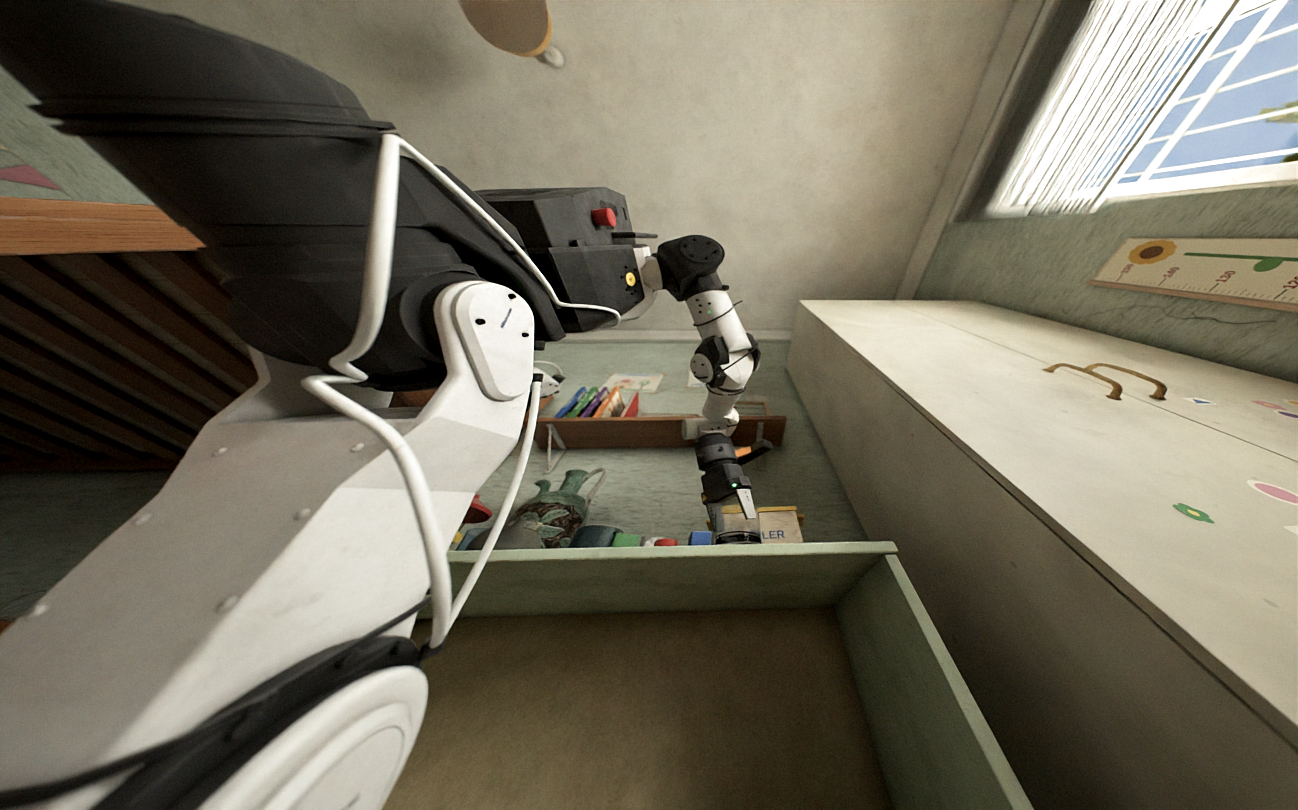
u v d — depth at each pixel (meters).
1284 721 0.187
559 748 0.421
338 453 0.175
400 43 1.210
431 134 1.397
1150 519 0.317
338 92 0.169
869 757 0.416
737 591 0.497
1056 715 0.314
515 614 0.558
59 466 0.887
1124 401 0.548
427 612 0.532
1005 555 0.370
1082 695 0.291
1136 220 0.885
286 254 0.166
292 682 0.133
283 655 0.141
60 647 0.121
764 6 1.172
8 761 0.101
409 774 0.399
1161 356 0.761
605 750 0.419
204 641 0.122
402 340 0.202
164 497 0.160
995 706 0.385
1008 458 0.403
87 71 0.119
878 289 1.966
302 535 0.149
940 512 0.481
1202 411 0.518
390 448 0.153
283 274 0.170
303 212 0.163
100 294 0.587
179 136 0.135
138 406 0.768
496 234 0.270
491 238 0.264
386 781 0.142
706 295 0.533
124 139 0.131
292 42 1.200
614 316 0.478
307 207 0.163
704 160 1.489
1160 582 0.259
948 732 0.283
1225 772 0.208
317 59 1.232
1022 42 1.204
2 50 0.114
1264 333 0.676
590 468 0.940
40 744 0.104
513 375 0.254
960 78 1.320
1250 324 0.694
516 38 1.007
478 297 0.222
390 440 0.155
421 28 1.186
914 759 0.335
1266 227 0.673
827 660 0.510
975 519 0.414
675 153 1.468
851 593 0.499
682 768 0.406
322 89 0.161
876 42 1.243
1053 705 0.317
